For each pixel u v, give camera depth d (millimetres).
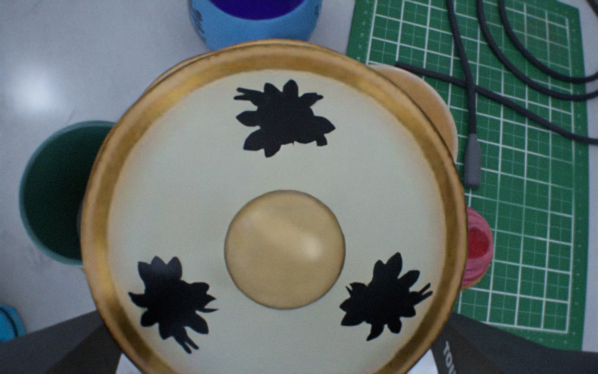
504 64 421
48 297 322
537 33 442
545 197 394
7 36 370
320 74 110
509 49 430
